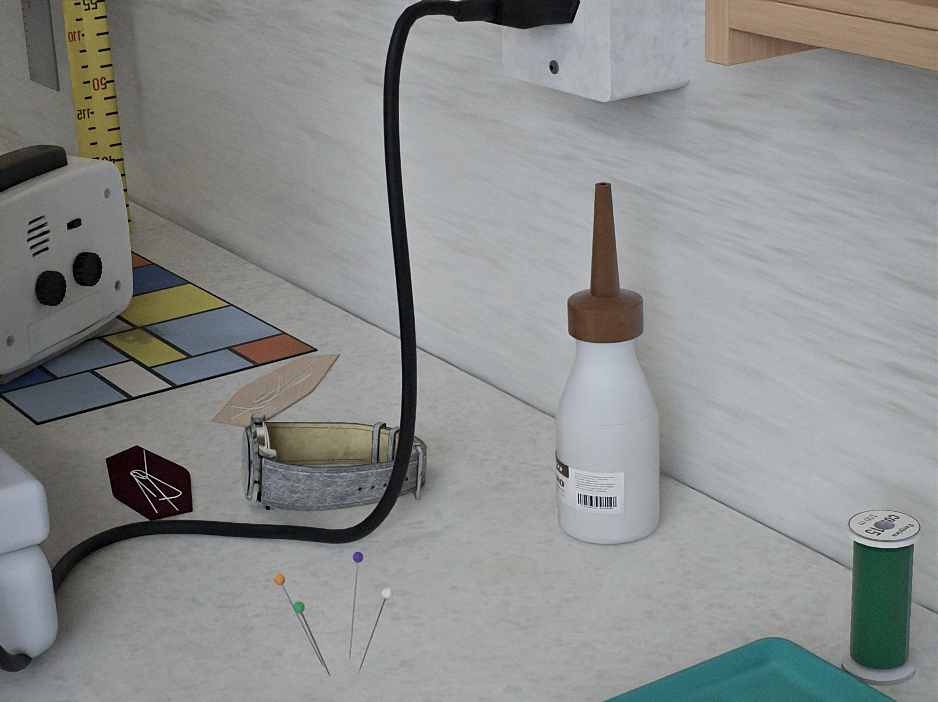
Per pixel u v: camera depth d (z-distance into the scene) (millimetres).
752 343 758
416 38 924
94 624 715
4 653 649
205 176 1176
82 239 990
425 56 921
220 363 972
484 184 902
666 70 745
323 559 759
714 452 795
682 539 762
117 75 1261
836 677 629
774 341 746
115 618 719
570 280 858
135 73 1234
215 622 713
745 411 771
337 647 691
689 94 756
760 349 754
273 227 1110
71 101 1346
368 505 805
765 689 642
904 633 647
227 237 1169
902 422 694
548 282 874
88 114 1202
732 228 752
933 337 670
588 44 738
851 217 692
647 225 799
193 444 876
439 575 741
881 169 673
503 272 905
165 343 1005
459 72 898
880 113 667
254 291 1084
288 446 832
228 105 1124
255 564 757
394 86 712
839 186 694
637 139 791
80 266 983
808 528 754
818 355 725
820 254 711
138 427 898
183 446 874
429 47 916
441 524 784
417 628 702
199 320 1037
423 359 968
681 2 740
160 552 771
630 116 792
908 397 688
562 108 833
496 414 894
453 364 966
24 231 946
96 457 866
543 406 902
